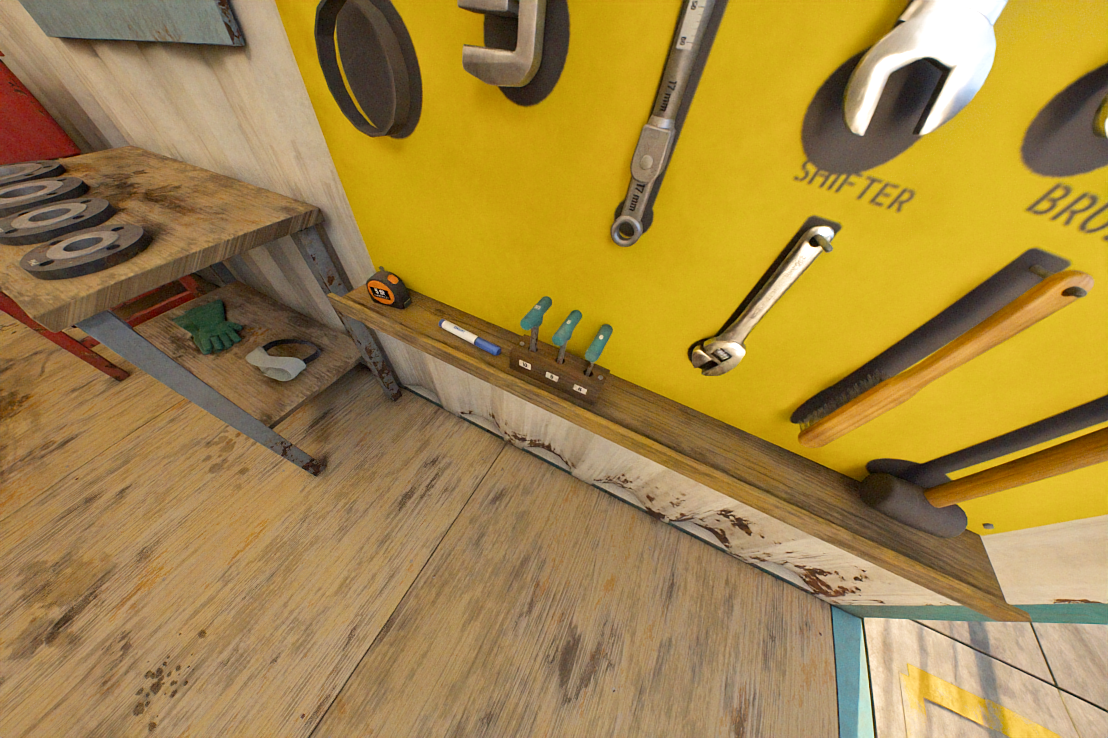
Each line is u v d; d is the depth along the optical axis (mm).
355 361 881
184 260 413
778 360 347
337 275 672
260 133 497
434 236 461
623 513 916
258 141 560
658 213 296
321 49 294
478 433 1043
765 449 439
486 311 537
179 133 640
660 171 249
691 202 276
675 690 653
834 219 234
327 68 309
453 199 396
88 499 749
